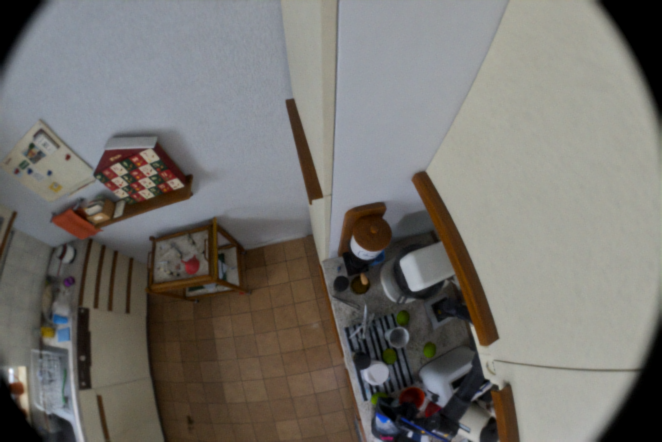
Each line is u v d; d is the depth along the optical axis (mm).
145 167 681
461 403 323
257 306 1648
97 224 785
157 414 1036
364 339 744
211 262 1162
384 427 497
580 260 126
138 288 1477
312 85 271
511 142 203
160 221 1157
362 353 622
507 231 243
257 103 692
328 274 878
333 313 842
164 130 649
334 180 399
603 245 97
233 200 1194
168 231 1288
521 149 190
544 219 176
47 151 401
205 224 1344
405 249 751
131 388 943
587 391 79
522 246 217
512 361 225
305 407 1253
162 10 299
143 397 1006
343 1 131
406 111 275
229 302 1660
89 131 483
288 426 1170
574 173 124
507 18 125
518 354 214
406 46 181
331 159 344
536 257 193
